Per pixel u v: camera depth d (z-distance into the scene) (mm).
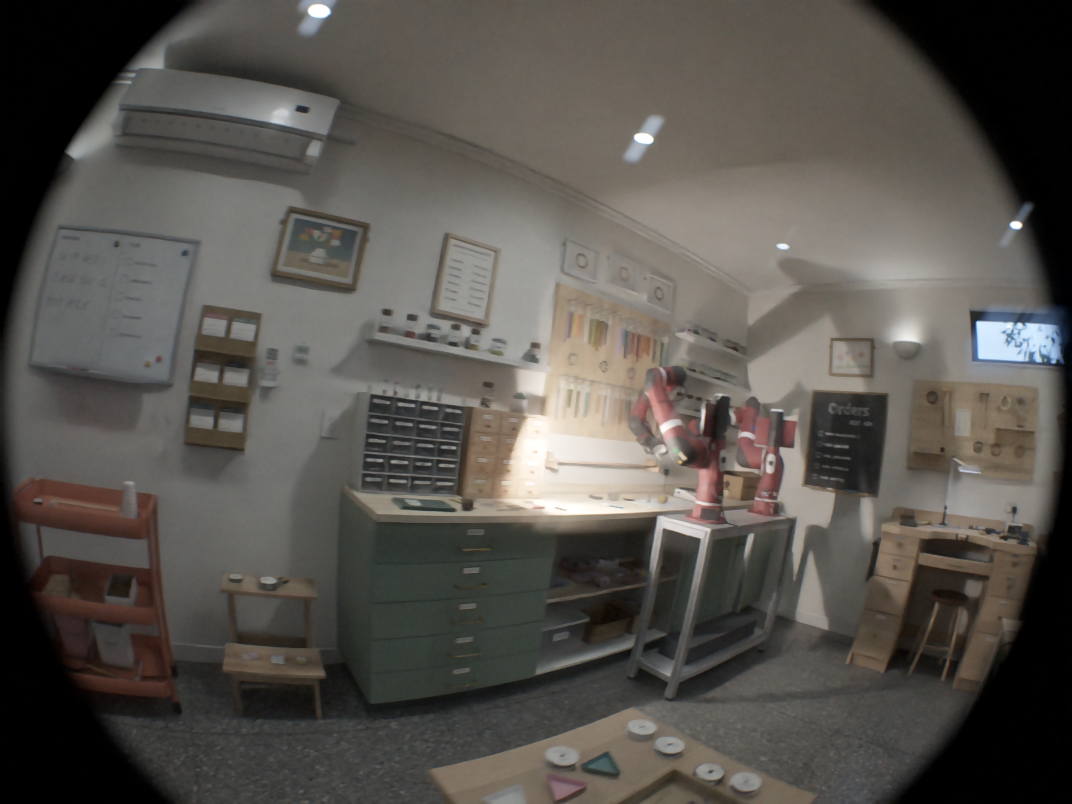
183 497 1545
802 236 2487
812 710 1731
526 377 2490
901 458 2564
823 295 3177
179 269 1463
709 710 1859
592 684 2131
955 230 1677
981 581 1858
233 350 1605
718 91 1424
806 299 3305
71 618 965
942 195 1458
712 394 3475
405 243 2059
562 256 2579
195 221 1485
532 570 1955
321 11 1089
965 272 2051
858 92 1114
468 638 1788
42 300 1060
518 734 1636
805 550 3098
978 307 2072
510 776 583
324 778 1118
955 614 1862
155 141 1228
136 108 1055
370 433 1861
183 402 1538
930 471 2359
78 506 1093
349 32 1241
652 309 3026
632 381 2909
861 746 1315
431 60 1460
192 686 1335
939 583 2140
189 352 1540
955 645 1859
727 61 1232
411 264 2086
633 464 2865
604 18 1152
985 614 1489
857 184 1724
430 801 1138
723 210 2446
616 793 549
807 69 1119
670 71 1377
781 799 480
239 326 1641
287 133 1494
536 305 2499
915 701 1546
